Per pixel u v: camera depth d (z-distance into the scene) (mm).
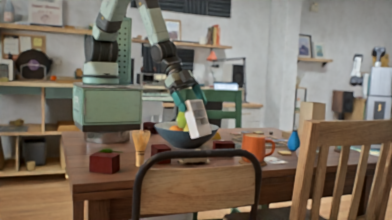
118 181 1017
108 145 1481
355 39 5177
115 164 1094
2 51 3535
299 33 4812
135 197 953
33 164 3256
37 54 3502
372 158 1452
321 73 5021
